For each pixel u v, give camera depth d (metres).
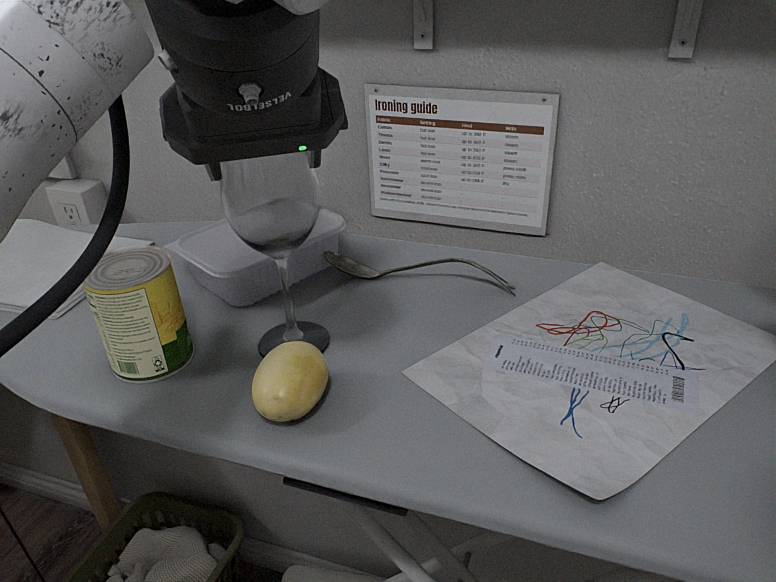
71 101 0.225
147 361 0.569
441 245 0.858
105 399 0.564
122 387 0.577
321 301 0.684
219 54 0.309
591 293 0.673
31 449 1.561
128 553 1.356
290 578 1.293
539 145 0.737
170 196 0.979
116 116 0.294
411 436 0.510
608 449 0.488
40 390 0.580
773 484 0.454
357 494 0.485
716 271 0.748
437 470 0.479
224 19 0.295
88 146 0.983
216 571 1.221
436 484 0.467
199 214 0.977
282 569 1.427
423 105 0.760
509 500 0.452
